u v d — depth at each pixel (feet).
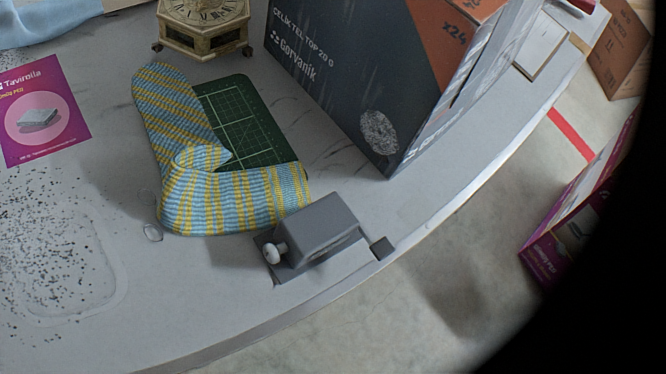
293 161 1.403
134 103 1.683
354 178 1.346
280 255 1.135
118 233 1.234
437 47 0.997
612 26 4.570
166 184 1.227
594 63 5.040
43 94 1.720
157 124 1.565
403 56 1.133
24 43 1.924
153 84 1.733
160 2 1.830
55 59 1.887
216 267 1.130
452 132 1.437
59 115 1.632
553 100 1.447
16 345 0.878
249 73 1.790
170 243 1.205
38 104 1.676
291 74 1.755
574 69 1.570
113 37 1.999
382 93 1.265
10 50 1.939
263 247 1.089
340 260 1.102
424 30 1.029
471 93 1.305
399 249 1.090
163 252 1.179
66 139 1.539
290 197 1.292
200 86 1.729
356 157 1.416
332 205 1.123
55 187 1.370
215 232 1.215
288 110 1.621
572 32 1.796
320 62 1.541
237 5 1.804
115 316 0.995
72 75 1.810
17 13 2.029
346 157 1.422
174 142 1.497
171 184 1.224
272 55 1.858
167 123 1.567
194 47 1.749
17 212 1.278
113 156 1.482
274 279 1.080
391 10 1.131
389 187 1.293
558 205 3.138
